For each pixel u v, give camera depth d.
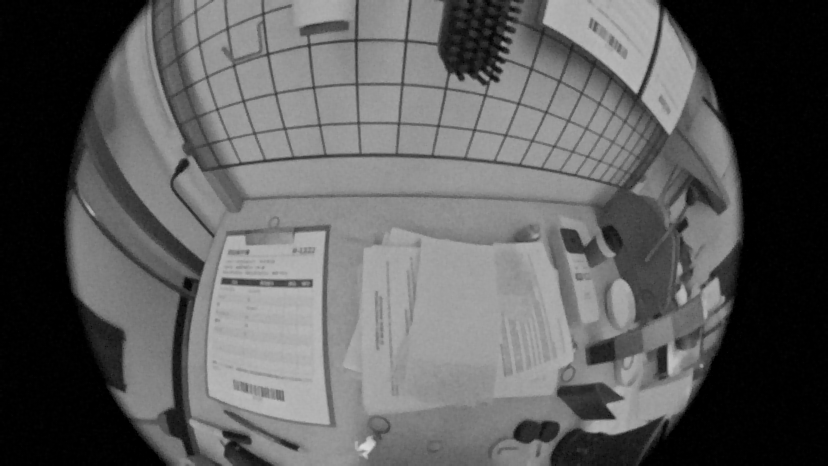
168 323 0.628
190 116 0.174
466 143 0.327
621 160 0.328
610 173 0.370
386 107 0.270
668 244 0.183
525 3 0.125
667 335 0.077
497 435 0.170
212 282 0.263
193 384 0.144
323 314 0.267
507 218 0.402
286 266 0.301
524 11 0.136
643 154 0.294
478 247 0.291
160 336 0.512
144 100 0.112
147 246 0.556
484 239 0.367
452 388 0.183
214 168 0.241
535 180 0.402
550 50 0.176
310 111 0.260
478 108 0.273
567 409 0.175
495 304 0.244
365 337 0.216
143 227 0.189
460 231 0.373
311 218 0.364
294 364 0.217
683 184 0.324
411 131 0.306
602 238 0.278
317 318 0.261
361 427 0.179
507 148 0.334
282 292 0.275
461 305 0.242
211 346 0.197
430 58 0.211
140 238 0.485
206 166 0.244
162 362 0.432
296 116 0.262
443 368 0.197
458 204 0.411
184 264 0.327
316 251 0.322
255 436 0.131
